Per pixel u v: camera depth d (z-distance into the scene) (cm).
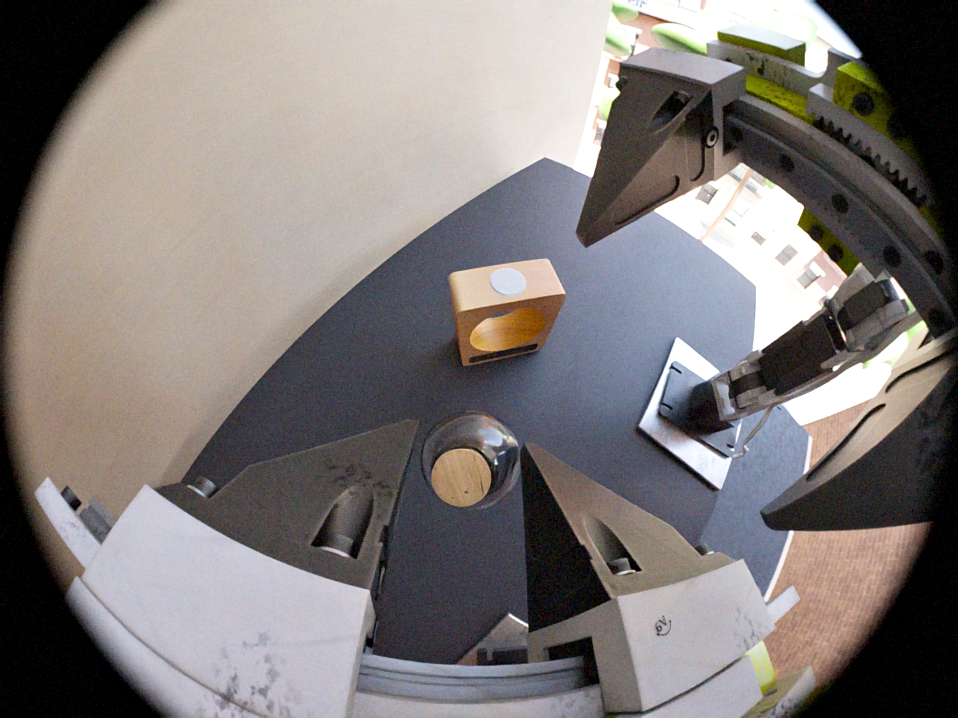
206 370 41.3
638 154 6.0
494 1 32.1
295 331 59.2
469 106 55.0
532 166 81.2
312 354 49.7
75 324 12.8
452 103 50.8
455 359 49.6
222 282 36.5
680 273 61.3
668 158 5.8
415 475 40.8
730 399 32.5
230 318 41.7
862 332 10.3
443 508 38.7
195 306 33.6
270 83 21.8
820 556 122.4
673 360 48.8
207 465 38.1
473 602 32.0
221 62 13.7
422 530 37.0
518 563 34.9
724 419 34.7
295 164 35.4
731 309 57.0
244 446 40.8
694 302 57.2
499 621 30.2
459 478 6.5
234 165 26.6
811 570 122.3
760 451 109.8
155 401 31.6
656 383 47.9
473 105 55.6
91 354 16.6
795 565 151.5
